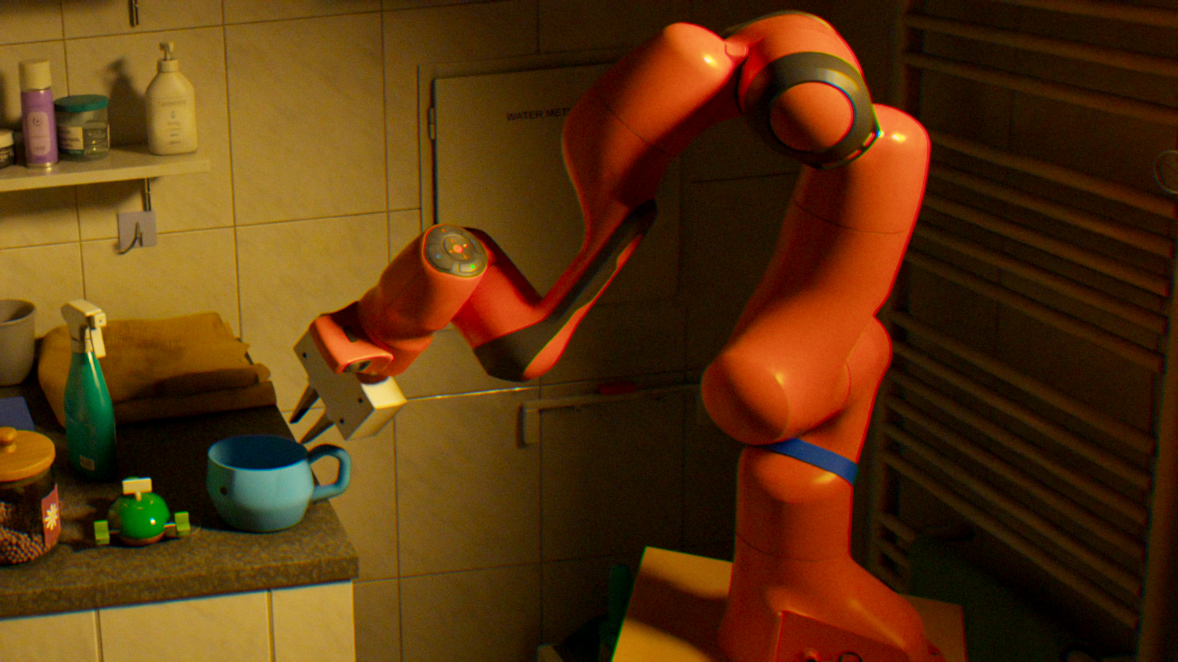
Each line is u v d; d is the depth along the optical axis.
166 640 1.544
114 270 2.172
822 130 1.237
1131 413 1.653
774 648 1.437
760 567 1.451
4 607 1.515
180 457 1.801
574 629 2.362
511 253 2.193
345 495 2.280
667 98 1.330
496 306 1.456
